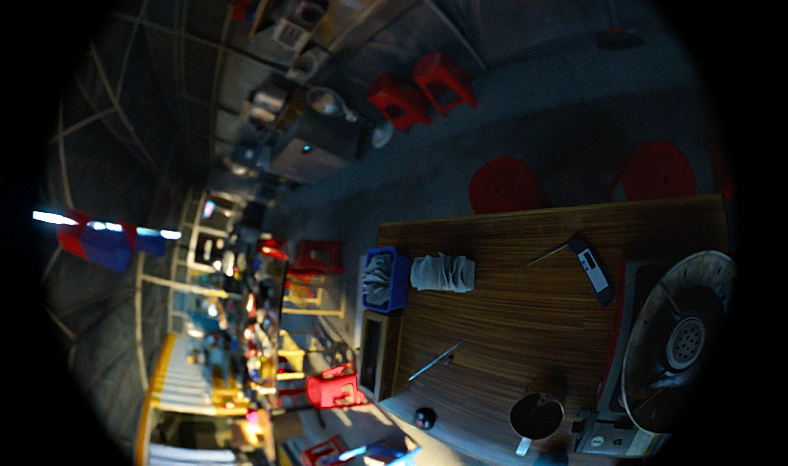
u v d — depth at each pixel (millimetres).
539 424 258
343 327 2053
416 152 1896
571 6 671
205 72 1660
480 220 540
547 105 1075
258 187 5187
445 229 614
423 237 666
